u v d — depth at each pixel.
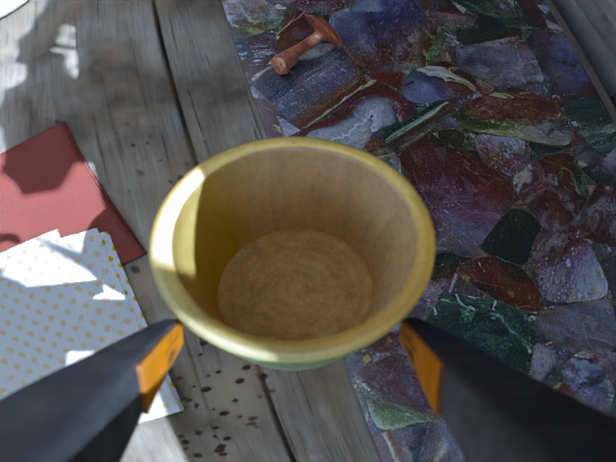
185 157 0.327
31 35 0.336
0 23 0.335
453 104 0.370
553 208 0.357
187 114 0.336
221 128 0.337
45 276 0.283
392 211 0.155
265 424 0.285
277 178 0.165
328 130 0.348
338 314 0.207
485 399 0.087
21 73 0.326
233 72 0.352
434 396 0.110
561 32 0.410
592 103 0.391
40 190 0.302
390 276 0.172
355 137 0.349
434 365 0.112
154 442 0.269
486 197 0.351
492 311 0.326
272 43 0.362
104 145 0.321
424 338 0.127
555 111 0.383
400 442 0.291
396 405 0.298
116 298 0.290
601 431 0.068
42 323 0.275
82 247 0.293
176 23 0.357
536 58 0.396
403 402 0.299
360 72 0.366
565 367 0.322
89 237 0.296
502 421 0.077
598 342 0.331
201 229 0.157
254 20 0.366
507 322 0.325
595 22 0.413
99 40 0.343
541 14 0.412
